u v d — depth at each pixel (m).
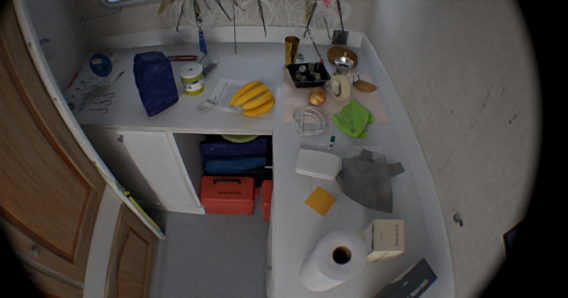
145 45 1.503
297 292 0.622
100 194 0.908
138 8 1.327
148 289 1.204
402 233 0.604
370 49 1.334
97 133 1.127
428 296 0.543
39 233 0.485
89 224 0.788
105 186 0.955
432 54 0.765
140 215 1.244
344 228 0.762
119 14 1.341
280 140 1.013
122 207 1.098
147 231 1.350
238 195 1.553
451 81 0.663
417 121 0.893
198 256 1.496
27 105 0.505
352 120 1.064
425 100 0.833
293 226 0.775
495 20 0.406
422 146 0.848
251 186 1.599
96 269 0.779
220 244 1.566
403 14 0.947
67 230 0.640
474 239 0.462
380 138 1.018
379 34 1.228
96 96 1.181
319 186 0.874
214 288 1.347
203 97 1.176
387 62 1.160
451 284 0.481
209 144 1.588
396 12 1.009
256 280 1.398
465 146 0.586
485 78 0.489
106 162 1.319
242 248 1.552
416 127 0.900
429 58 0.789
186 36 1.472
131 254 1.105
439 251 0.607
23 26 0.425
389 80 1.120
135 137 1.105
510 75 0.381
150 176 1.353
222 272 1.429
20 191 0.440
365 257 0.487
